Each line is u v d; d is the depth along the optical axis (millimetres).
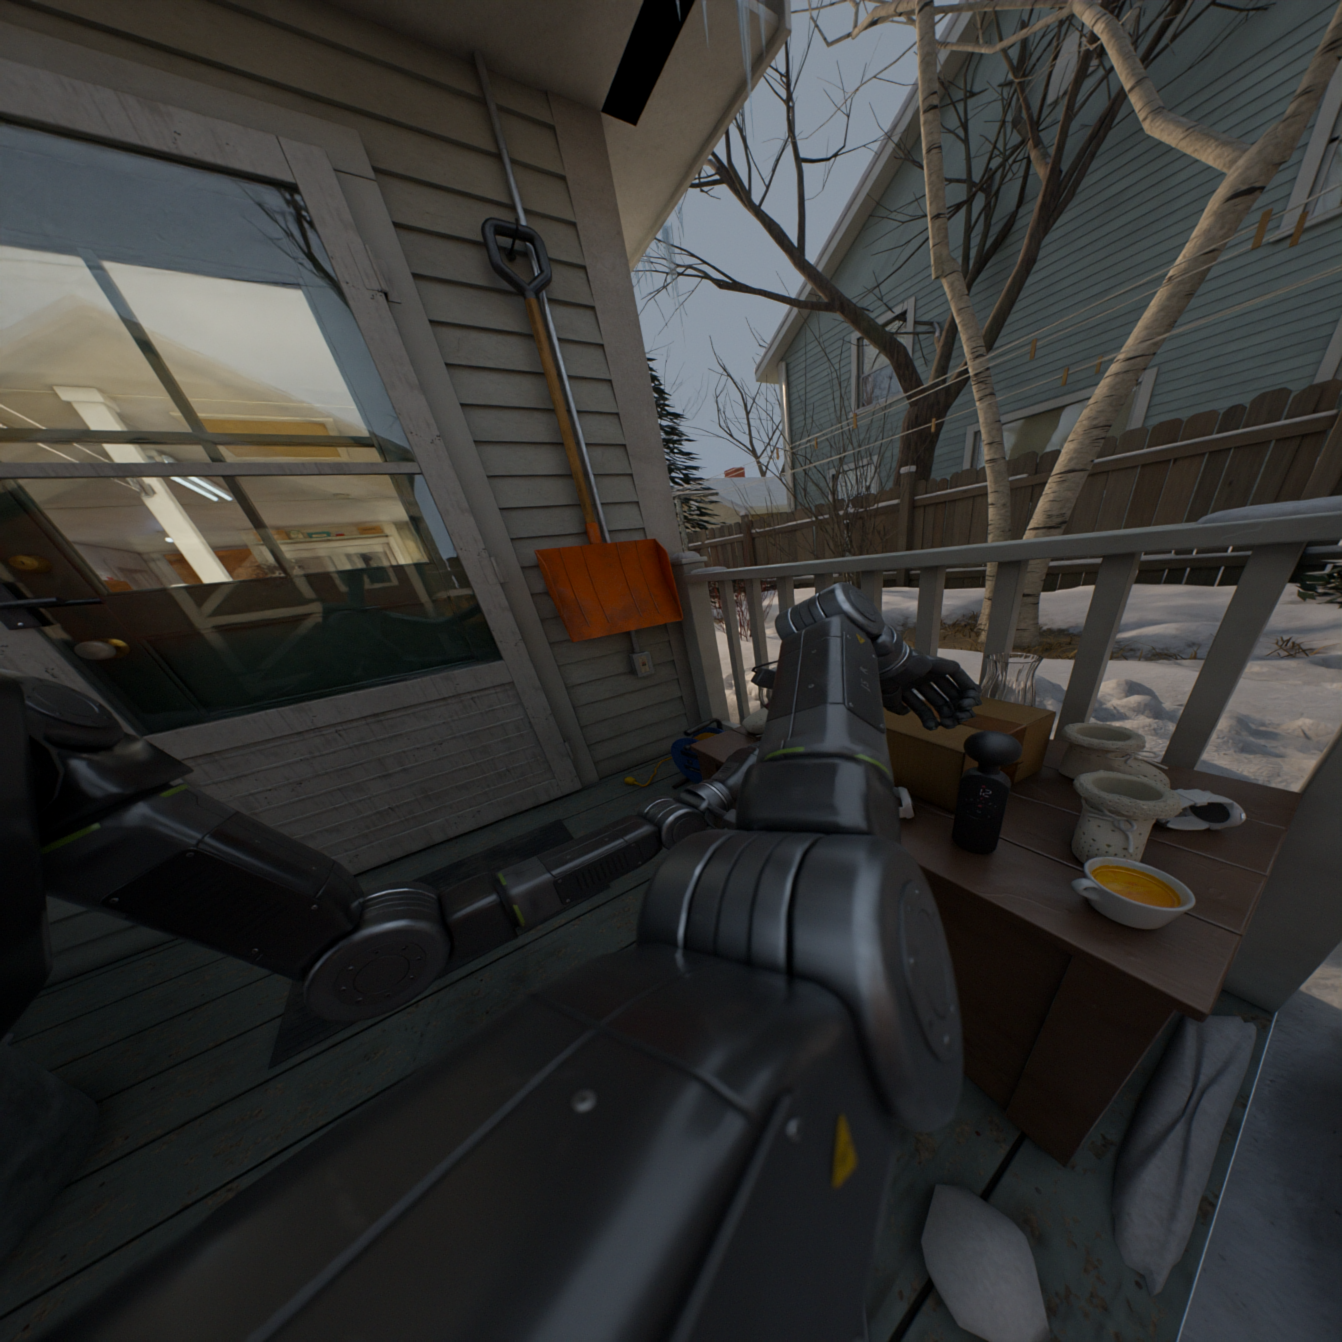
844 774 189
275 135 741
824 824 176
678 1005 93
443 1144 66
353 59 797
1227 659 520
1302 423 2329
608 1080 73
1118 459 2934
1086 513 3206
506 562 1175
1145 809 394
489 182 940
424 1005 793
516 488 1155
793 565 976
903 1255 447
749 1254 56
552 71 908
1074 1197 470
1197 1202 447
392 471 968
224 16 713
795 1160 68
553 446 1175
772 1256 58
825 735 216
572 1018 91
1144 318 1735
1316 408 2305
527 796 1399
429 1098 75
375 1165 64
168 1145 630
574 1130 64
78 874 241
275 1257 53
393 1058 708
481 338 1020
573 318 1104
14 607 724
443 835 1289
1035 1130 491
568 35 851
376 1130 70
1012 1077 497
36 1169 577
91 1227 552
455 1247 52
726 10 845
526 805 1407
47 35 626
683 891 150
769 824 191
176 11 688
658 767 1614
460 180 914
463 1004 785
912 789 574
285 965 290
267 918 285
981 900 409
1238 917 354
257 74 741
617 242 1097
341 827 1143
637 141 1080
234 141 721
